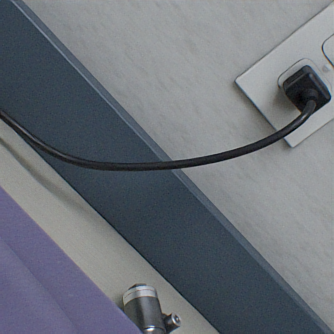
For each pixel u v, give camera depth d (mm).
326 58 457
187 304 524
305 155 495
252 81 468
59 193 471
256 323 530
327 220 517
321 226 520
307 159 496
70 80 454
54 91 458
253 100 474
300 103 445
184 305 519
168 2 454
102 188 488
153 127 494
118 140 470
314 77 438
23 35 443
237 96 479
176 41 465
